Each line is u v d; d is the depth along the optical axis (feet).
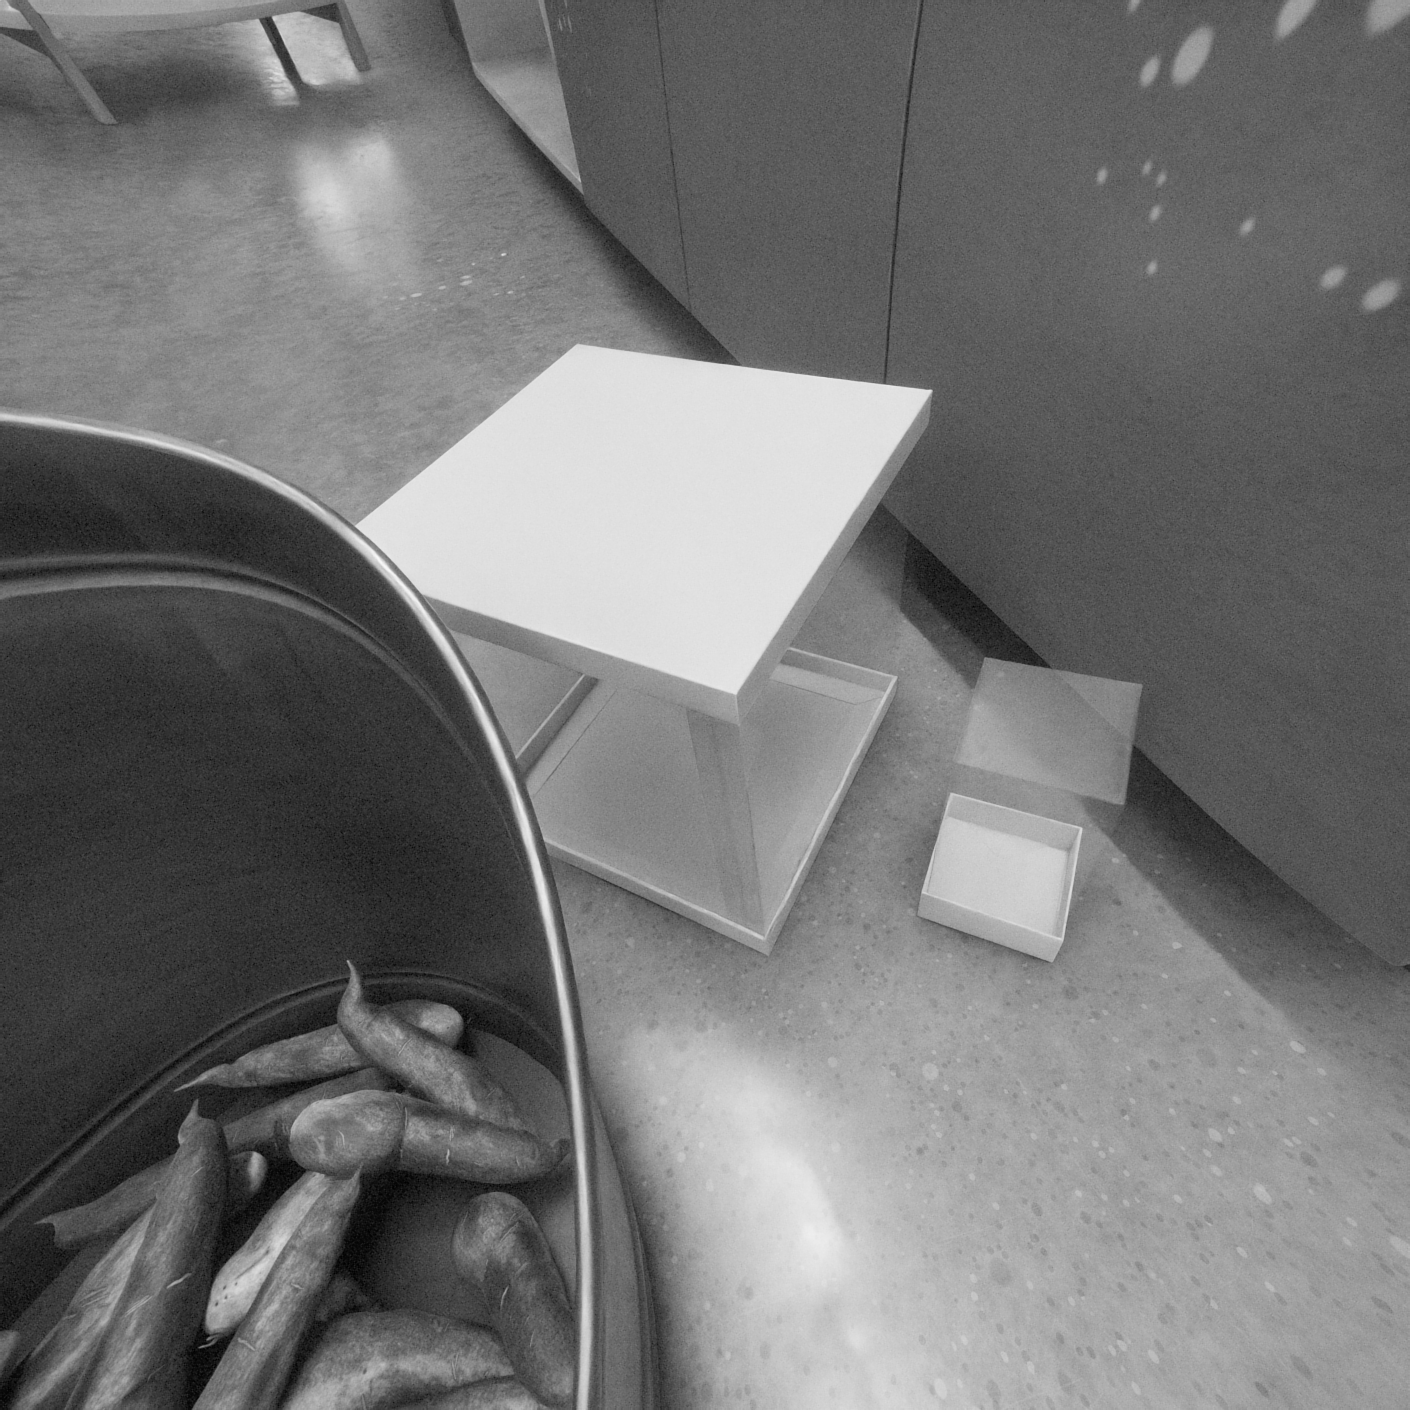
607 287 4.370
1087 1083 1.520
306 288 4.846
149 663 1.034
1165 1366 1.304
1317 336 1.061
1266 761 1.327
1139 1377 1.298
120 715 1.084
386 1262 1.351
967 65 1.449
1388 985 1.599
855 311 2.022
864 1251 1.395
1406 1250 1.385
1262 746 1.323
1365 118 1.004
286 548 0.866
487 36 6.269
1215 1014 1.578
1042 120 1.331
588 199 4.141
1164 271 1.203
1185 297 1.185
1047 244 1.378
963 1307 1.342
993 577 1.853
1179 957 1.651
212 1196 1.219
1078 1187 1.423
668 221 3.107
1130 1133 1.465
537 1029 1.410
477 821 1.013
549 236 4.994
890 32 1.610
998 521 1.759
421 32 8.792
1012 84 1.370
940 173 1.570
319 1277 1.115
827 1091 1.561
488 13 6.212
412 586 0.781
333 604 0.902
